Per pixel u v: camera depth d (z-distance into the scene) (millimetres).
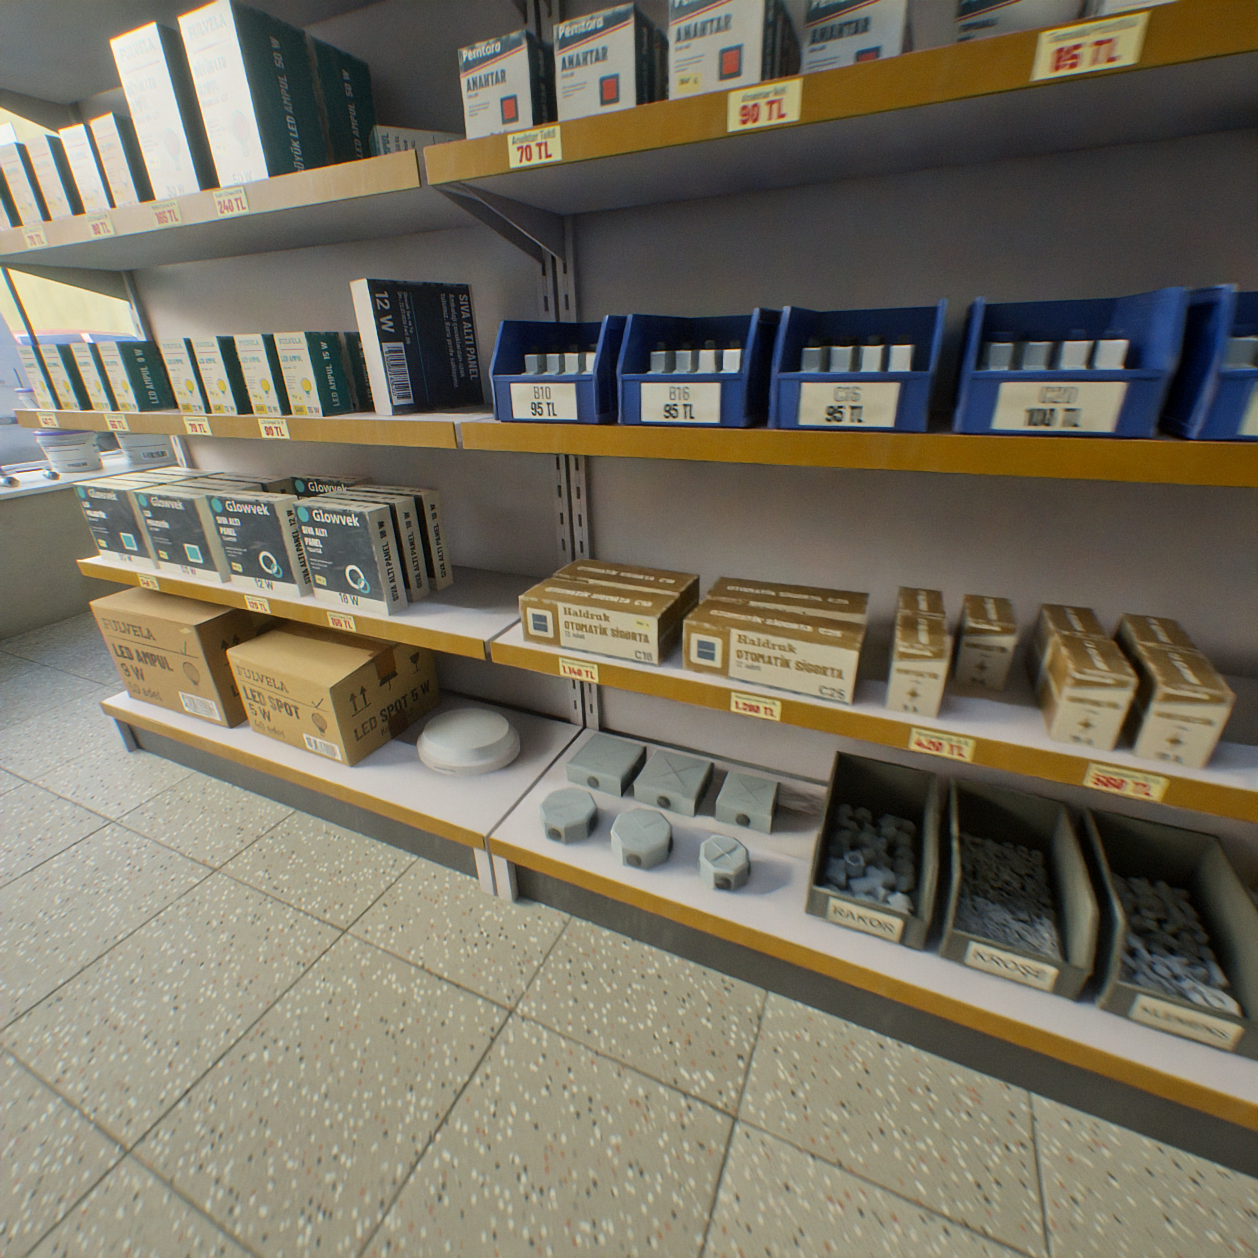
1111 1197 680
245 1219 683
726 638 786
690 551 1052
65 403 1191
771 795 1026
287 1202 695
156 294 1349
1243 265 652
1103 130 595
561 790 1053
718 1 539
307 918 1044
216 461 1485
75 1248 664
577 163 651
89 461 2414
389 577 1023
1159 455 515
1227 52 417
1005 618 748
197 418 1007
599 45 593
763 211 814
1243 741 659
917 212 748
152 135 853
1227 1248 639
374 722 1224
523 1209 684
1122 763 631
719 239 849
